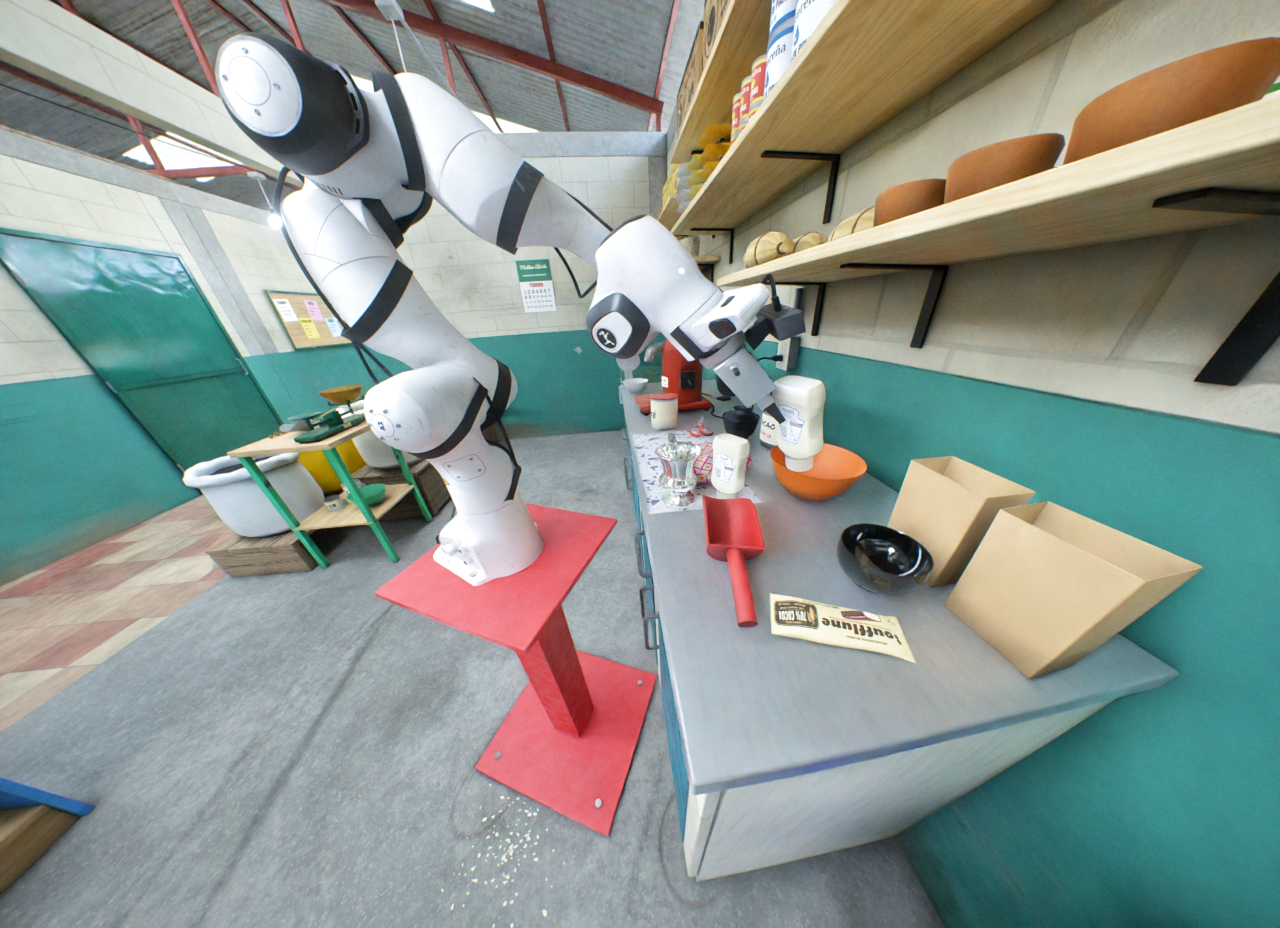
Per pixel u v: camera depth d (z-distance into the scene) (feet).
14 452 5.439
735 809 1.145
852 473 2.088
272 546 5.049
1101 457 1.155
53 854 2.290
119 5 6.992
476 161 1.021
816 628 1.191
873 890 2.114
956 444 1.727
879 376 2.227
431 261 8.455
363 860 2.313
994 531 1.074
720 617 1.321
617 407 11.291
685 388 3.875
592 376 10.650
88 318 6.409
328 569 5.447
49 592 5.007
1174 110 0.565
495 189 1.068
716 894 2.143
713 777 0.836
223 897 2.123
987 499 1.120
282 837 2.419
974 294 1.542
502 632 1.481
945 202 1.016
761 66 2.074
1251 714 0.866
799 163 2.432
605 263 1.119
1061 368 1.246
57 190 6.065
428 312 1.310
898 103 1.690
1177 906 1.012
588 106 9.686
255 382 9.825
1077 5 1.049
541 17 6.599
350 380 13.939
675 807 2.597
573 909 2.099
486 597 1.679
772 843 1.690
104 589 5.055
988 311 1.490
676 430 3.446
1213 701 0.931
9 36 3.244
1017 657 1.036
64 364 6.089
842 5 1.131
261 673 3.712
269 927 2.008
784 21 1.664
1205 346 0.900
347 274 1.124
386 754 2.969
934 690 1.001
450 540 1.832
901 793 1.444
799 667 1.106
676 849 2.363
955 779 1.468
